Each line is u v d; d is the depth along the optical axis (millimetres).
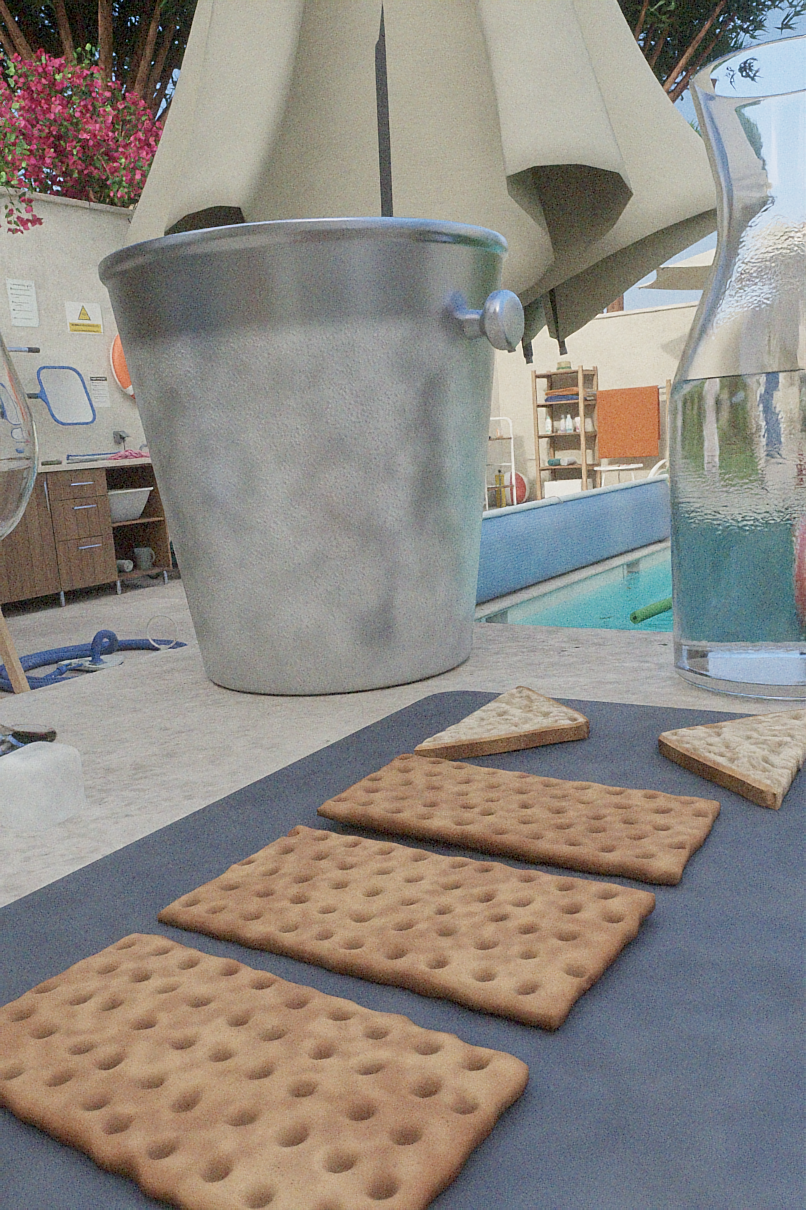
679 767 323
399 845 263
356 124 1568
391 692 471
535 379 11148
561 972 198
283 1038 182
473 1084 166
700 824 268
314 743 401
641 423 10620
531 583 5763
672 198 1505
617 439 10797
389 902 233
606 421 10832
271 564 454
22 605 6569
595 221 1498
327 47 1570
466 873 244
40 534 6166
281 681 472
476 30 1550
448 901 230
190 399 443
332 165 1577
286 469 439
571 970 201
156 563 7144
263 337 422
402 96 1559
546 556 5804
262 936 225
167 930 238
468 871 245
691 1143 156
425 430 451
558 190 1517
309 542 448
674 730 342
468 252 447
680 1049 180
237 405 434
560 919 218
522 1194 149
